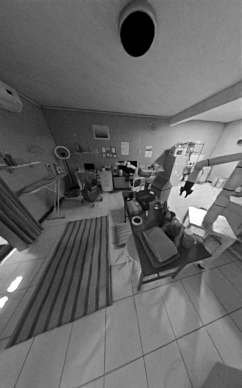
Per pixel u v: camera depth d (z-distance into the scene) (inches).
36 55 35.55
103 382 21.58
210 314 30.59
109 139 101.55
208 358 24.15
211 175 145.86
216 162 26.12
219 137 130.58
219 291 35.55
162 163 132.99
